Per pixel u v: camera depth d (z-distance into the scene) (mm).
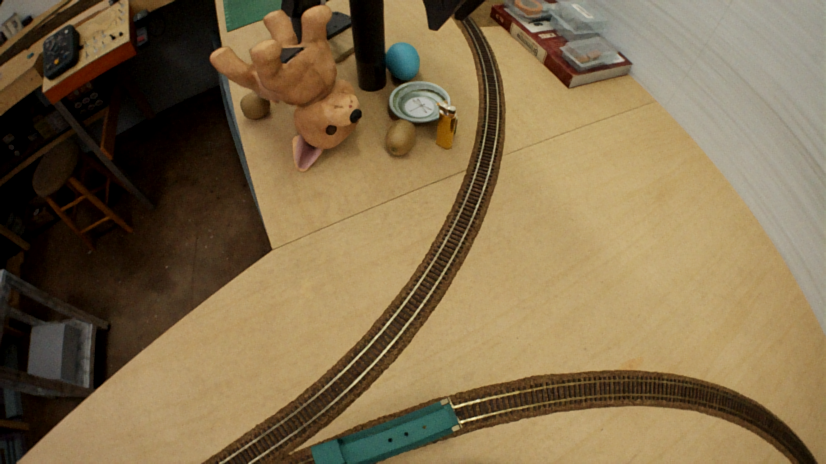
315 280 425
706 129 543
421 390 372
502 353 393
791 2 285
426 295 417
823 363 373
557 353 394
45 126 1151
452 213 470
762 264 459
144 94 1806
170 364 362
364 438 301
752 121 445
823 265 385
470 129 547
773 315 417
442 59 631
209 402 348
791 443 315
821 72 292
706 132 546
